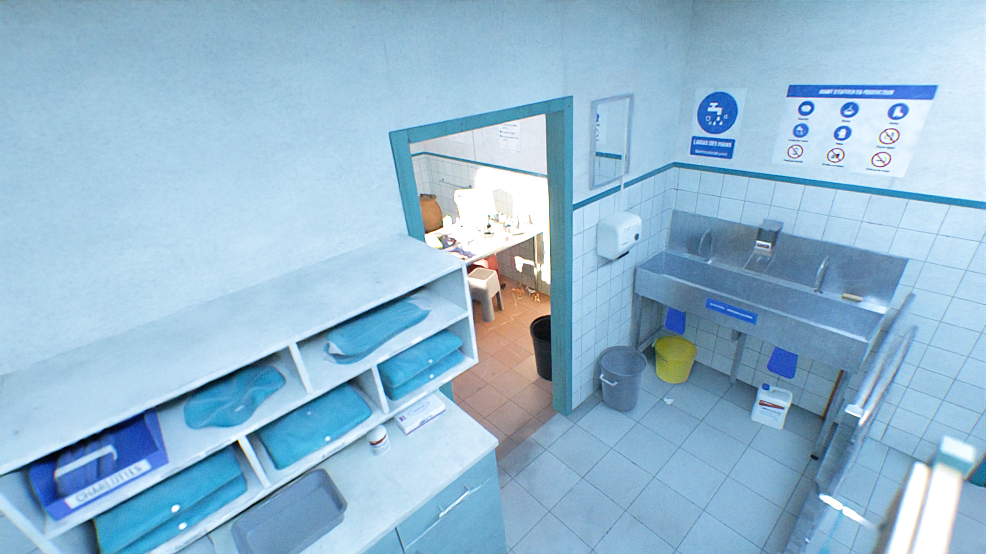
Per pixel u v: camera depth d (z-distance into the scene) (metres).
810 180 2.405
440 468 1.670
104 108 1.012
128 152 1.064
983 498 2.304
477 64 1.659
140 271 1.155
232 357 1.022
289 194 1.347
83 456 0.996
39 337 1.060
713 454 2.668
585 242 2.523
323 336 1.403
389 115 1.486
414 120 1.555
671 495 2.453
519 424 2.997
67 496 0.875
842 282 2.468
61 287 1.059
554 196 2.305
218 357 1.026
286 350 1.149
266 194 1.303
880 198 2.210
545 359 3.245
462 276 1.409
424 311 1.456
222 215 1.242
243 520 1.474
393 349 1.312
